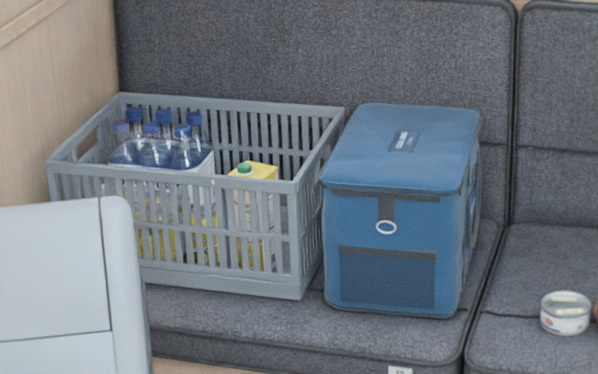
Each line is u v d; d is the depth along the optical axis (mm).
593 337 2171
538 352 2145
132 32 2713
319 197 2397
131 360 1766
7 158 2351
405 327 2232
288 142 2583
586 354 2129
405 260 2203
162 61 2713
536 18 2453
